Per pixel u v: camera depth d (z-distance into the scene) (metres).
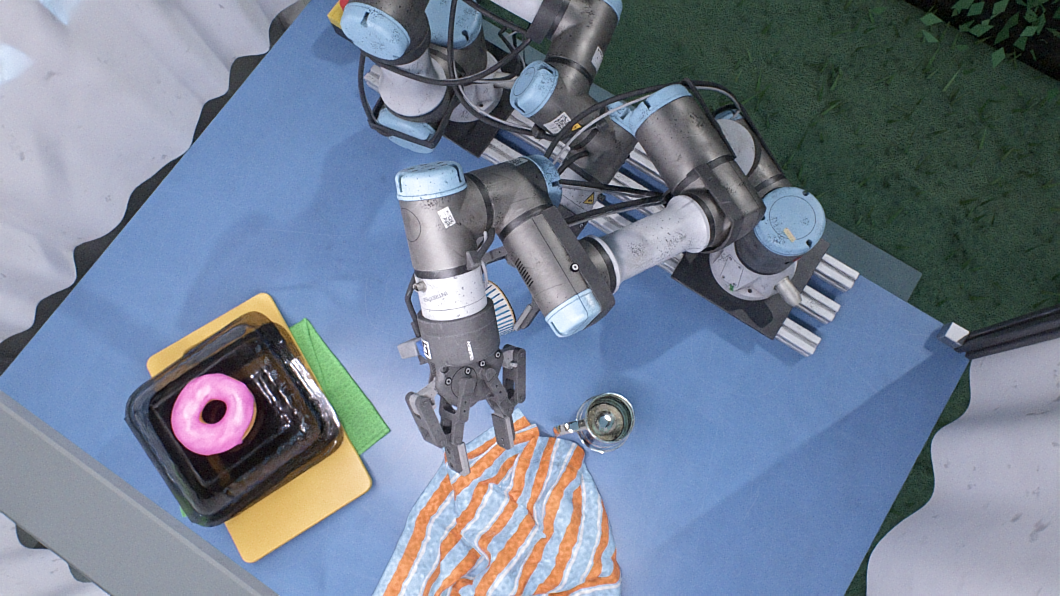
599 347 1.183
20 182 1.028
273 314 1.172
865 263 2.007
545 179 0.738
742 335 1.186
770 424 1.154
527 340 1.187
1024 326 1.006
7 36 0.893
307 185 1.250
